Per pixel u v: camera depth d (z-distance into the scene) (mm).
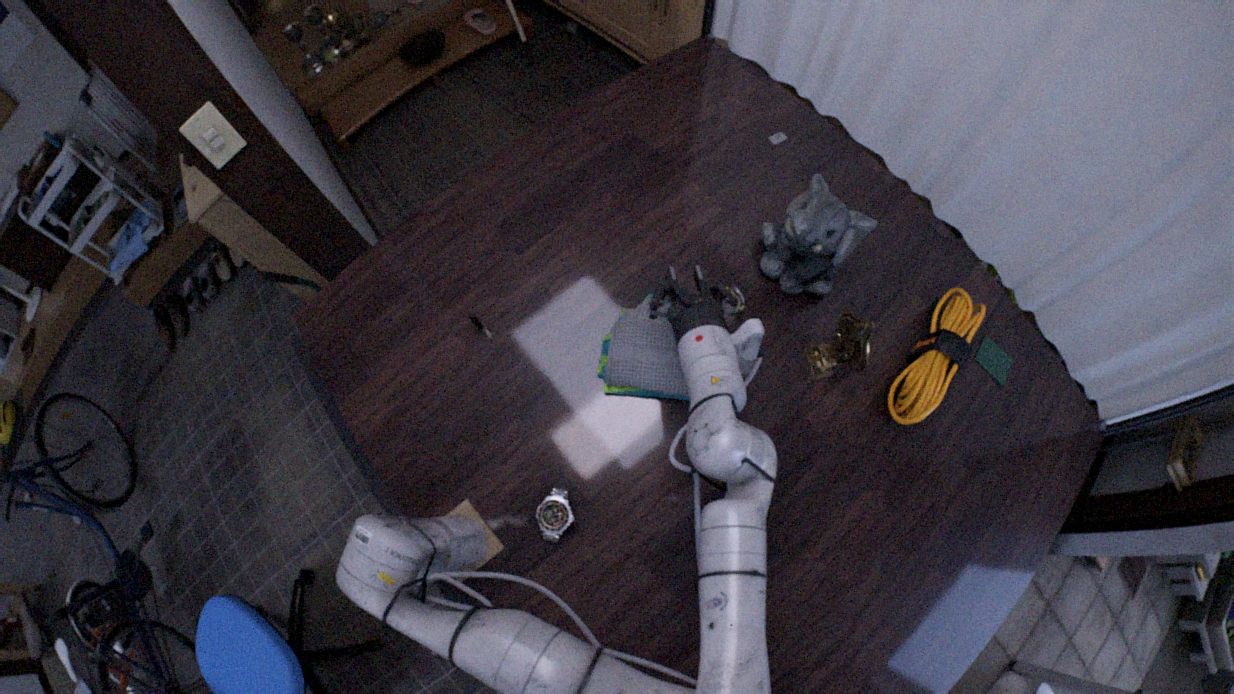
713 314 629
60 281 1637
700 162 986
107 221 1429
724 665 361
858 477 778
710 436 484
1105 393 745
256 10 2284
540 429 818
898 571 721
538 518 715
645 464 797
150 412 1646
